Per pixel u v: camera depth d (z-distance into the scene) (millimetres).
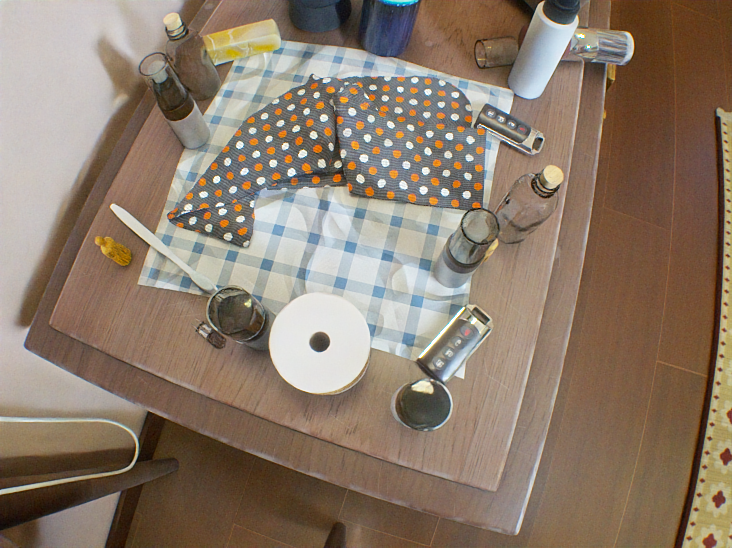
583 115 460
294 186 419
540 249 404
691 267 961
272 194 420
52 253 467
